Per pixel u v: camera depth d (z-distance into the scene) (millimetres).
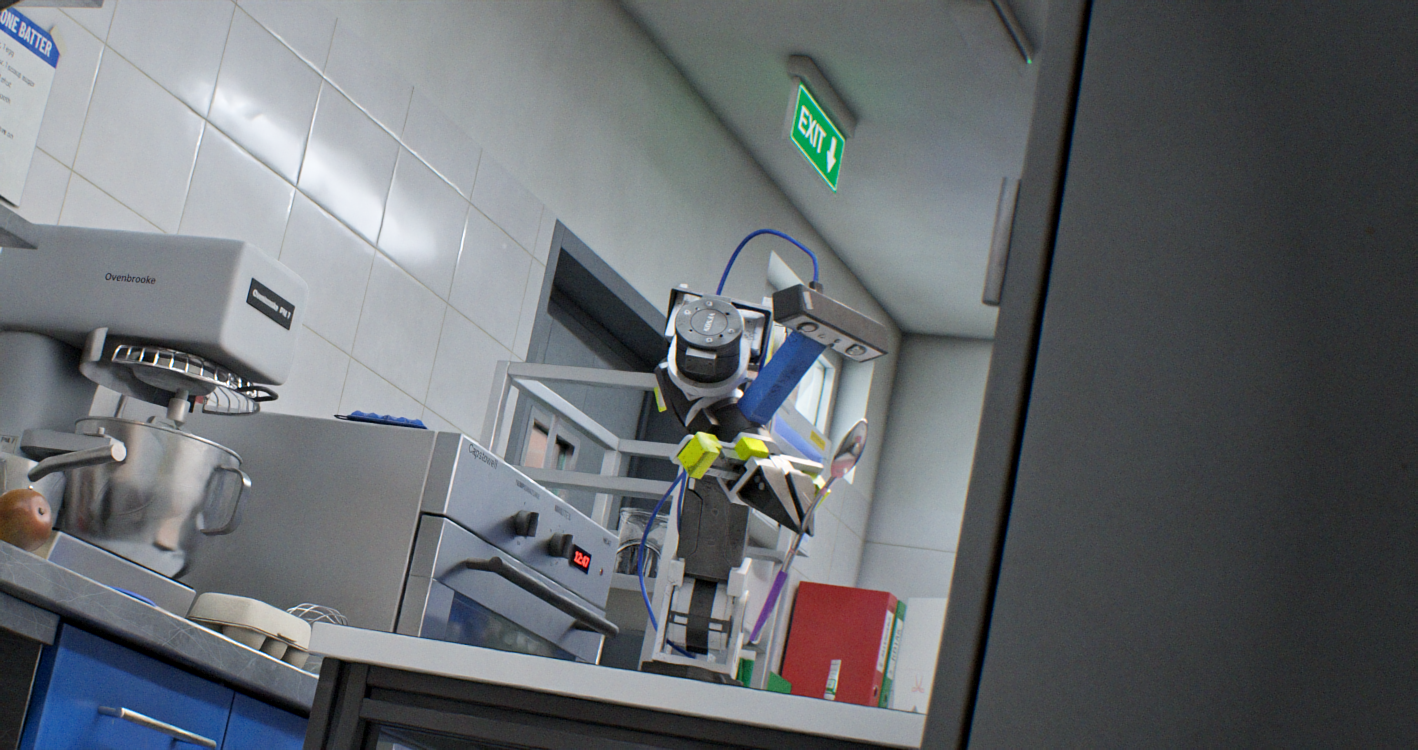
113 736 2826
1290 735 1029
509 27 4950
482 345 4975
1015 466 1129
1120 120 1140
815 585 6613
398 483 3579
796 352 2129
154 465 3264
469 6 4801
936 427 7106
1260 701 1039
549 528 3827
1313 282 1078
